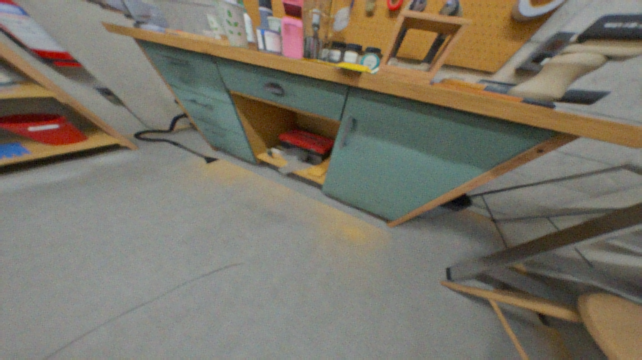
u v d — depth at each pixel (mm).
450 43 318
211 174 1034
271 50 469
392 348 504
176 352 430
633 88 491
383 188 670
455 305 633
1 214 641
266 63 420
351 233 833
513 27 492
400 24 316
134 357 413
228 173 1069
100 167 931
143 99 1218
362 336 515
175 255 620
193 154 1183
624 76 483
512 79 587
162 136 1320
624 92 504
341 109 476
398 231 894
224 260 633
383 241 824
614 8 416
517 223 993
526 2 426
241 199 903
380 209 809
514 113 279
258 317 513
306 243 748
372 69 502
